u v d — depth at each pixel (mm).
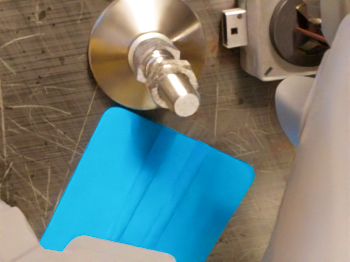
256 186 298
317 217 77
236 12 254
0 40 263
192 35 258
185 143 281
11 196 290
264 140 290
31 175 286
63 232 293
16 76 269
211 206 294
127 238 296
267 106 284
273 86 280
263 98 282
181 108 220
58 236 293
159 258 113
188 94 217
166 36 252
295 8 238
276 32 240
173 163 284
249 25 254
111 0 261
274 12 241
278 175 297
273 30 241
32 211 293
